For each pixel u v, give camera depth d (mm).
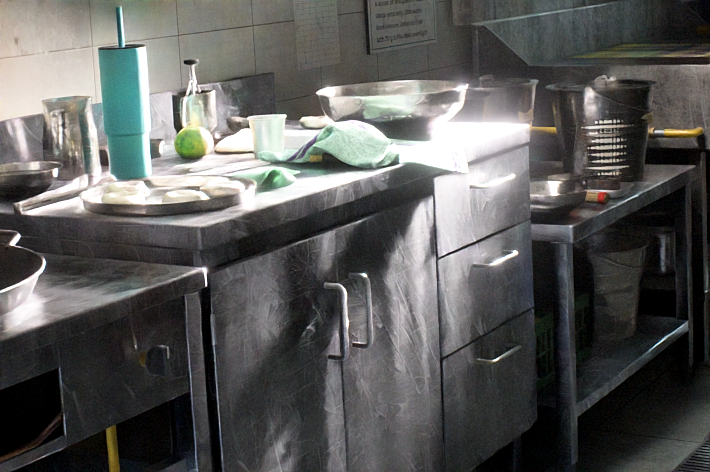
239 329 2322
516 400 3200
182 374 2205
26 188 2596
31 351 1931
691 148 4126
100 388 2048
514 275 3179
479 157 3024
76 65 3046
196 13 3386
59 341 1977
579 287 3869
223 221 2282
